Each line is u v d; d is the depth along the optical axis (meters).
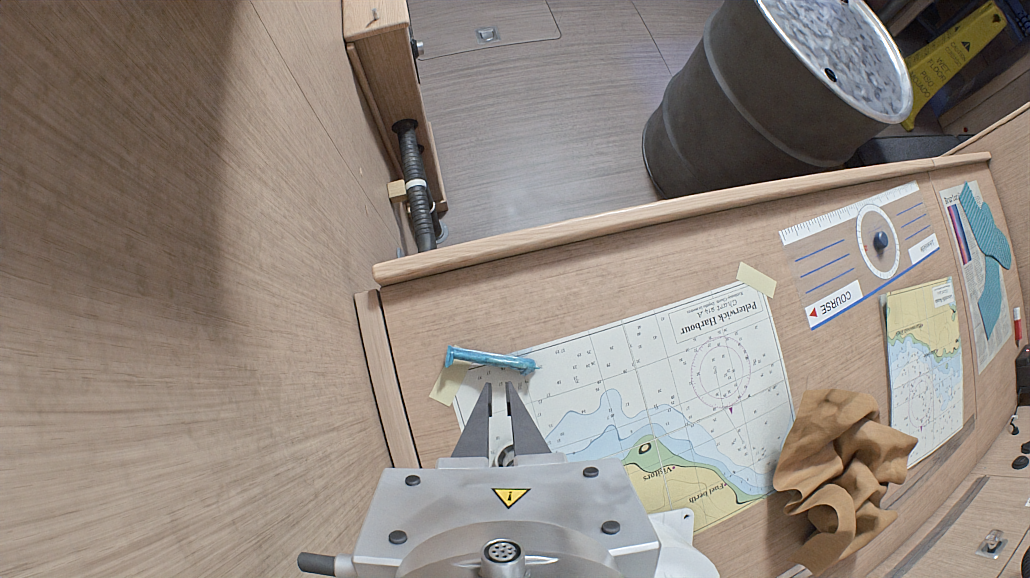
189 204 0.130
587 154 1.309
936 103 1.588
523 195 1.272
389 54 0.574
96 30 0.067
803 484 0.313
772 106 0.727
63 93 0.059
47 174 0.056
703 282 0.378
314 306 0.258
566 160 1.301
